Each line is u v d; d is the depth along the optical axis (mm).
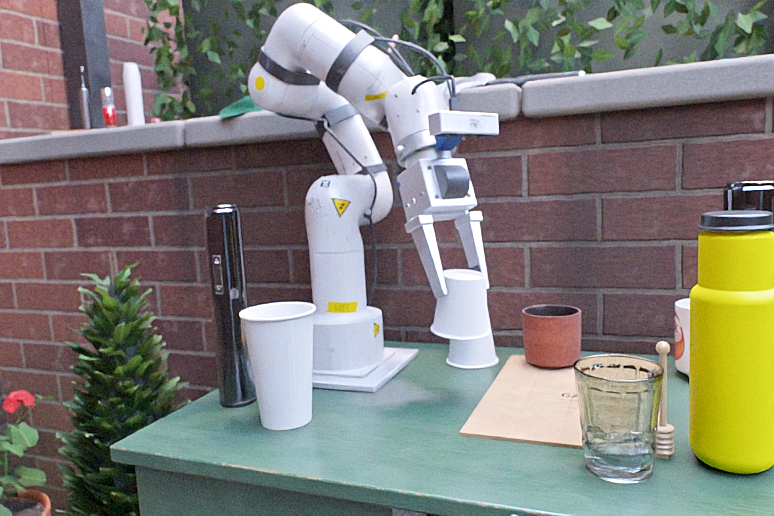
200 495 689
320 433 707
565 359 860
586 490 550
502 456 625
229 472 643
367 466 620
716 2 1215
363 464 624
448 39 1572
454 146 774
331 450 661
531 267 1012
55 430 1512
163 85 1652
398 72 865
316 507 631
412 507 565
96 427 1027
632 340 967
